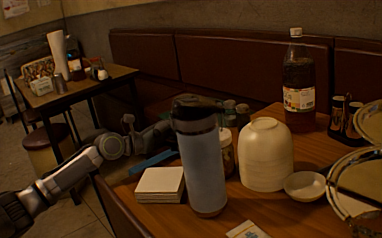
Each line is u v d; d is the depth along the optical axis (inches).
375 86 44.20
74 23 158.41
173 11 85.43
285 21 57.98
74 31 162.71
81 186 82.50
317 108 55.15
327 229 21.52
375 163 22.41
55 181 28.37
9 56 134.25
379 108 20.06
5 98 137.40
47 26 165.27
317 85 53.41
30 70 81.40
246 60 65.46
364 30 45.67
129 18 107.13
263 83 63.97
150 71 100.67
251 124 27.26
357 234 19.81
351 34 47.90
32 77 82.18
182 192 29.06
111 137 31.17
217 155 23.39
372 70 43.71
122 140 31.75
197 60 78.96
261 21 62.74
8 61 134.47
